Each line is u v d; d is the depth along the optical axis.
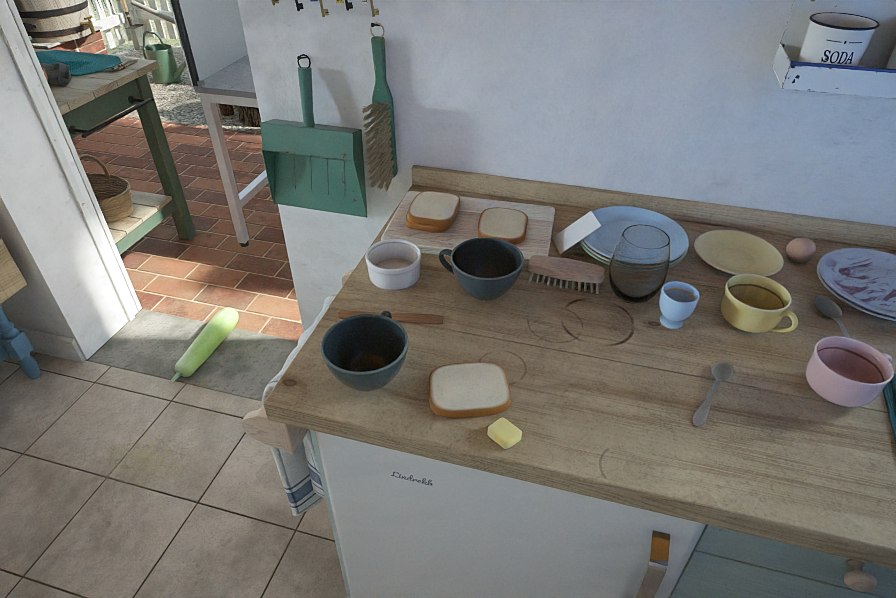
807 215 1.082
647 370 0.830
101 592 1.458
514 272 0.894
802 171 1.043
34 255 1.819
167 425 1.863
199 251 2.621
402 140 1.222
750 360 0.846
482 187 1.215
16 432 1.842
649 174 1.122
